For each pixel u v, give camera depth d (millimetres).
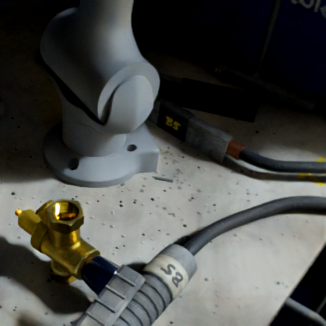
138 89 496
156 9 762
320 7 627
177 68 730
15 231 532
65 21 529
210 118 663
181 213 559
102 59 490
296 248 536
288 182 597
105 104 497
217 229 516
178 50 687
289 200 554
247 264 520
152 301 448
